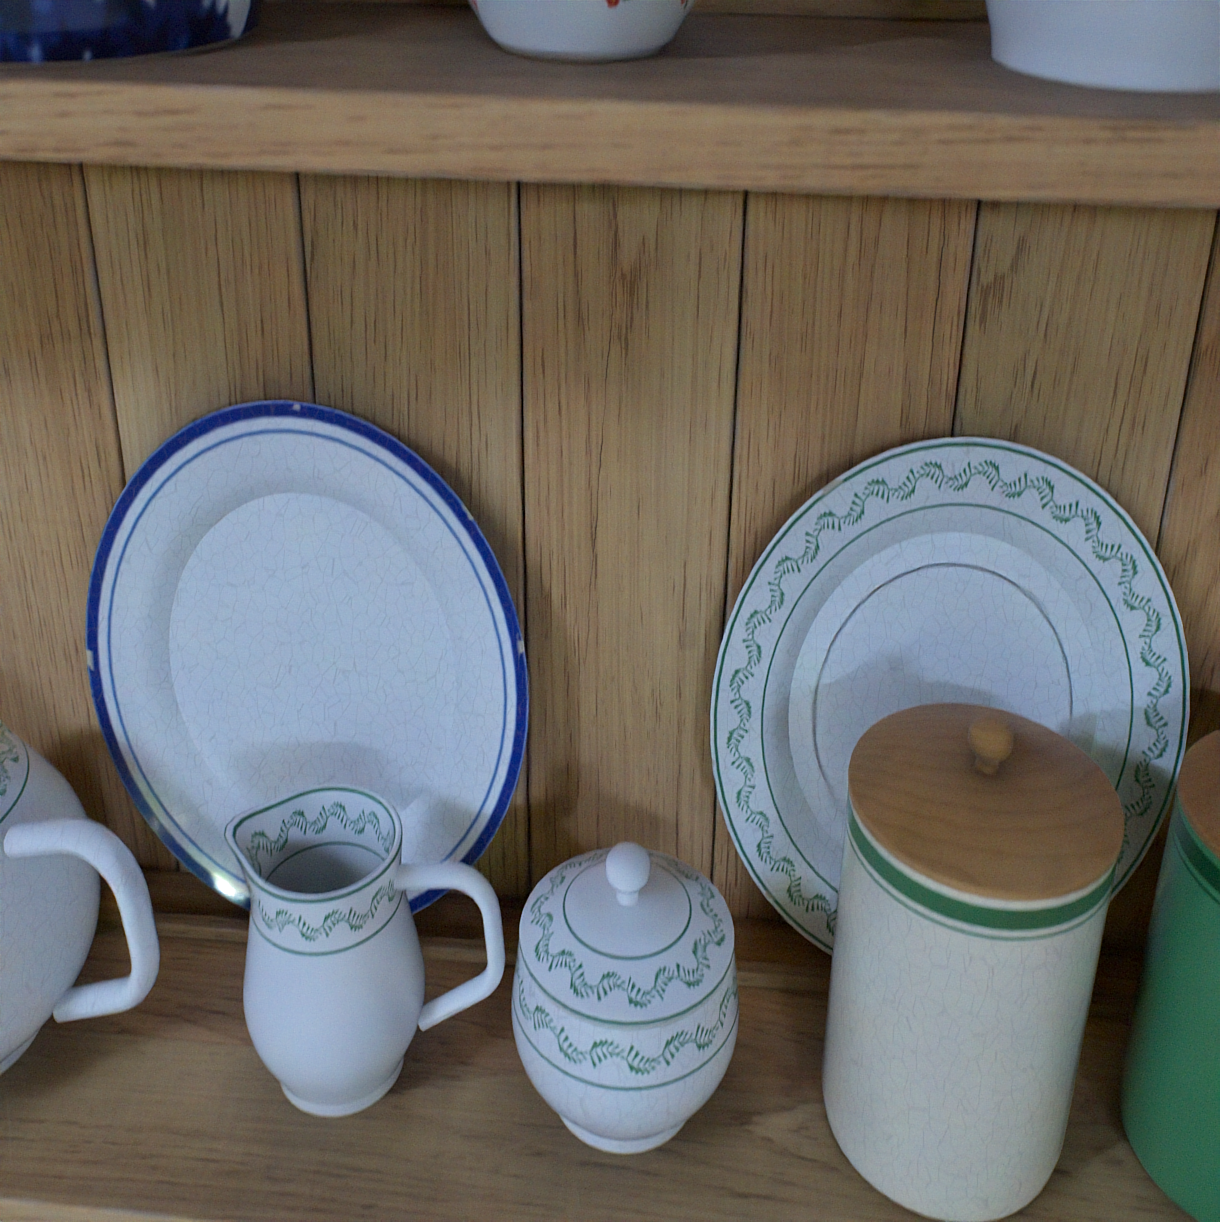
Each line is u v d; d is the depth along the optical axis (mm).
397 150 356
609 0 370
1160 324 533
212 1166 541
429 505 575
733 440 589
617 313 552
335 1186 534
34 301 574
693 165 350
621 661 615
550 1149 550
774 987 623
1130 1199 534
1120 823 488
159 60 382
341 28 431
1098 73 366
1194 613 579
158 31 381
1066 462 559
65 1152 545
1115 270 527
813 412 561
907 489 554
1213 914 485
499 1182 537
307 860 578
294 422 569
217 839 641
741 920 660
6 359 586
